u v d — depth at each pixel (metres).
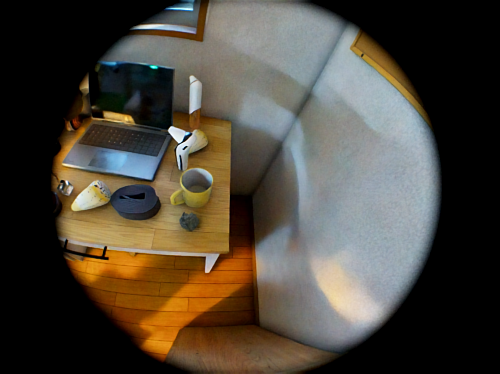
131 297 0.829
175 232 0.429
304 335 0.501
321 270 0.486
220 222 0.475
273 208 0.891
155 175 0.496
